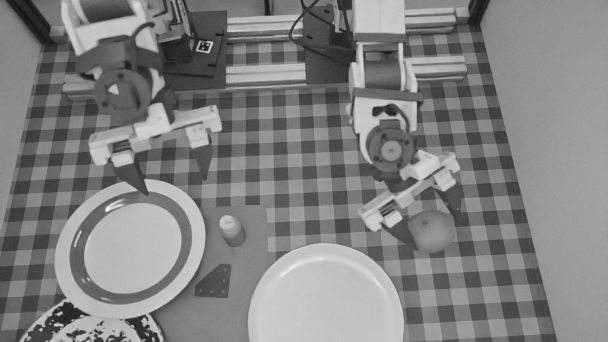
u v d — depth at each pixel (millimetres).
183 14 905
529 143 894
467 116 1011
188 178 958
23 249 902
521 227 913
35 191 949
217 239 903
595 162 693
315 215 925
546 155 833
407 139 590
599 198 688
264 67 1016
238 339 831
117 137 600
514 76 943
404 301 859
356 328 834
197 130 618
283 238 907
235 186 951
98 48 482
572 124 748
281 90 1040
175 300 858
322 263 879
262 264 883
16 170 968
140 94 501
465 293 864
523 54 900
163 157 977
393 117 628
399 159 596
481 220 919
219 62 1015
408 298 861
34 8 1018
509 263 885
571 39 739
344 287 862
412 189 673
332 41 1000
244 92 1039
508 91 974
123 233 897
